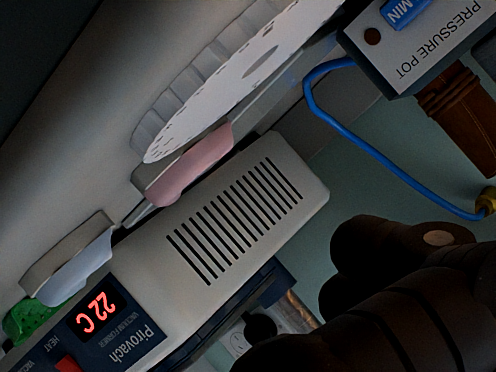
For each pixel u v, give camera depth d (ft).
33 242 1.468
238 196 2.649
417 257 0.754
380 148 3.222
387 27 1.675
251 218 2.635
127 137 1.288
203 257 2.427
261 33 1.165
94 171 1.325
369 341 0.527
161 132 1.248
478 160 2.736
